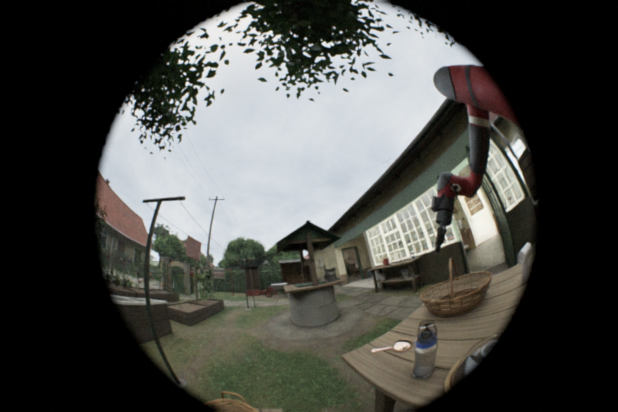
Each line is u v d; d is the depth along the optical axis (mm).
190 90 347
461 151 1321
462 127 1101
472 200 2559
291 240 2472
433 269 2045
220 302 2559
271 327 1790
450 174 328
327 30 281
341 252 7183
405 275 2430
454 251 1613
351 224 5568
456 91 77
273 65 783
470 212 2652
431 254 2169
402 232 3134
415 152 2316
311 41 405
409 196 2844
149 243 405
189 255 1230
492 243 1294
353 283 6105
